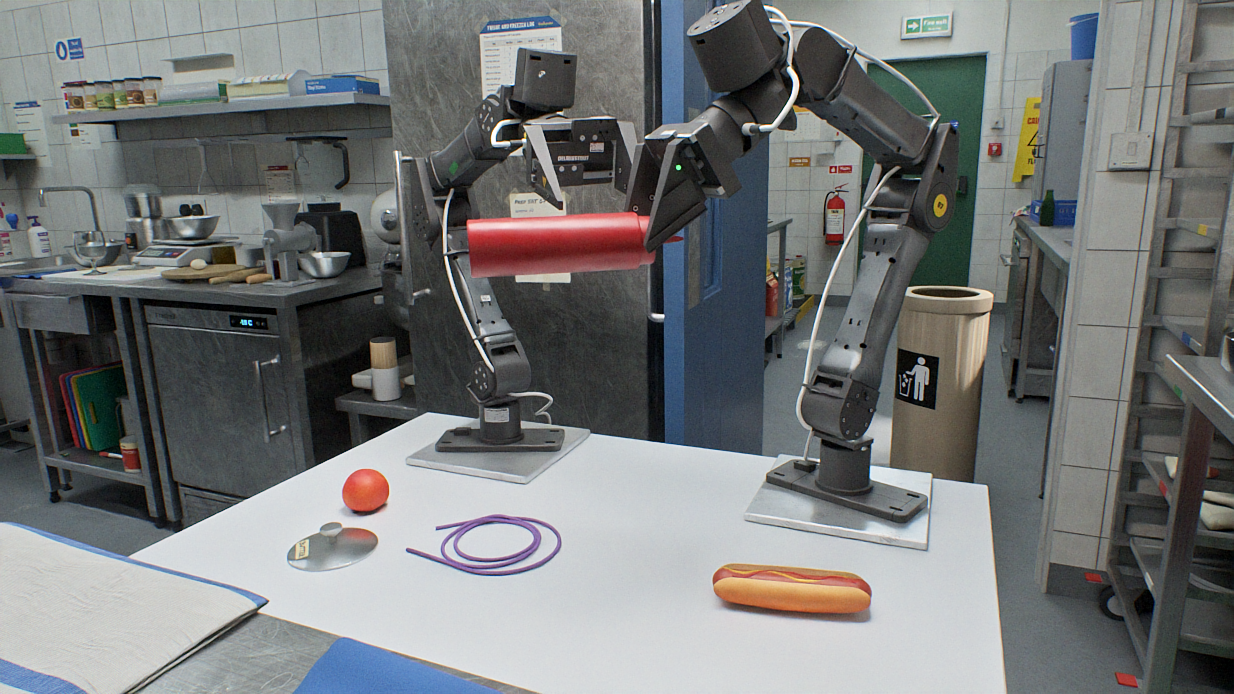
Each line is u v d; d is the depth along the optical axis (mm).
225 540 892
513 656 667
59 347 3279
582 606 741
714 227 1784
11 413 3669
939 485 995
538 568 813
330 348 2495
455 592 771
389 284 2325
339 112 2856
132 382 2617
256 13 2910
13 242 3739
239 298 2282
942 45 5888
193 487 2692
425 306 1981
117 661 510
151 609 569
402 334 2823
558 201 780
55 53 3412
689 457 1111
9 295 2729
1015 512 2722
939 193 888
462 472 1067
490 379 1076
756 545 851
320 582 796
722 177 707
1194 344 1626
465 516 939
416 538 886
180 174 3265
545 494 997
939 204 891
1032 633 2030
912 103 6127
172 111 2859
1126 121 1893
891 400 4020
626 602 746
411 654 674
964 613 715
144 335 2542
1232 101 1802
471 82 1783
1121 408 2035
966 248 6201
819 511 904
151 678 500
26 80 3535
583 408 1856
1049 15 5572
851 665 645
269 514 957
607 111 1664
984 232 6054
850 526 865
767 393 4193
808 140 6437
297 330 2295
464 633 702
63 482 3101
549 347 1857
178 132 3215
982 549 830
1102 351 2023
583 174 869
